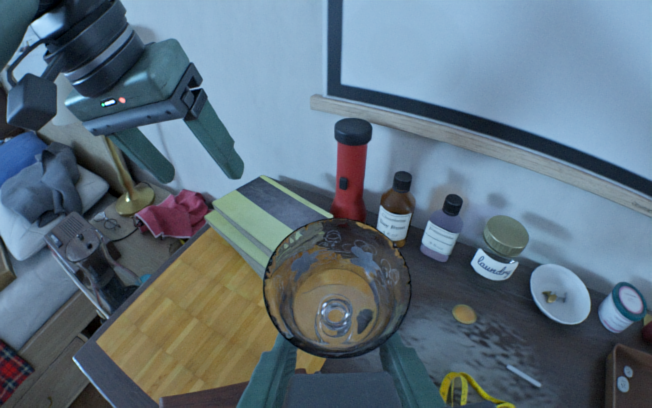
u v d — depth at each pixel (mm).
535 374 310
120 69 172
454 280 429
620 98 249
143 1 503
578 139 306
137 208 815
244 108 568
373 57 380
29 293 698
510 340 350
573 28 238
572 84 274
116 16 152
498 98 334
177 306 387
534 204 406
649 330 306
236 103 569
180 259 450
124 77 176
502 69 310
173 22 508
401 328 374
